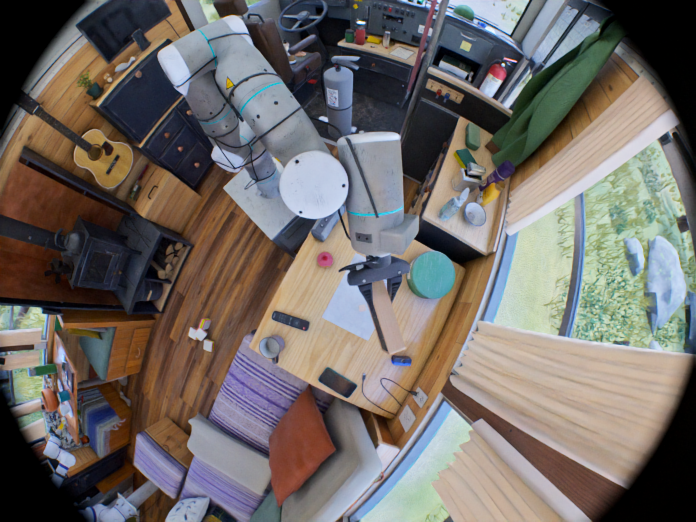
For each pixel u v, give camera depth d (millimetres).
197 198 1523
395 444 598
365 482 410
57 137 369
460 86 721
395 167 279
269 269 1459
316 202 291
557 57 399
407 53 1218
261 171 777
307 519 373
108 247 782
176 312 1392
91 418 701
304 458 529
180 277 1445
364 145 256
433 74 736
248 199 976
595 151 232
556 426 157
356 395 760
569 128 369
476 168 620
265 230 945
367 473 415
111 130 719
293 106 308
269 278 1448
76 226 636
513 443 232
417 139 1189
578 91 254
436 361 716
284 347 797
